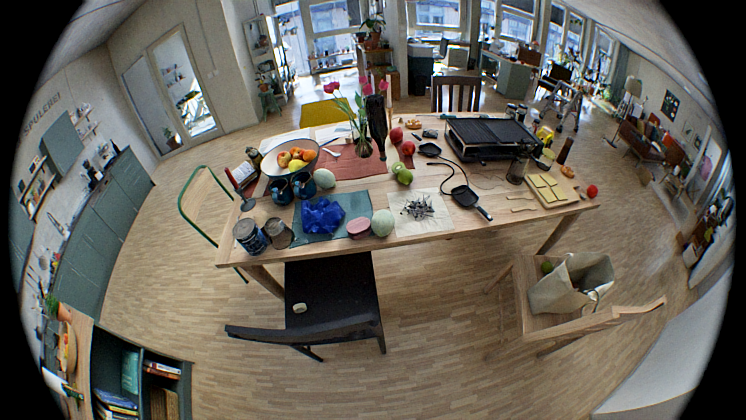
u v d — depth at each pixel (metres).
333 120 1.539
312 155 0.939
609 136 2.666
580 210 0.754
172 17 1.292
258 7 2.584
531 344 1.039
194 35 1.709
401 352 1.140
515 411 0.802
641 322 0.799
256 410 0.917
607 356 0.793
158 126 2.945
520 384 0.901
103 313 1.177
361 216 0.806
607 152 2.279
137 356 0.619
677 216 1.251
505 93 3.198
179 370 0.912
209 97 2.588
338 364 1.118
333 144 1.123
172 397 0.733
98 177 1.340
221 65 2.248
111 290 1.388
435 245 1.559
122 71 1.442
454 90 3.441
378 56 3.621
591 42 3.220
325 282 0.964
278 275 1.502
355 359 1.133
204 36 1.784
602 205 1.626
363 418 0.912
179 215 2.023
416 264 1.482
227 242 0.782
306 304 0.904
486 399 0.894
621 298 1.012
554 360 0.931
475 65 4.750
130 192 1.994
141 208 2.266
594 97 4.540
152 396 0.675
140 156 2.542
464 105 3.003
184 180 2.475
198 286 1.460
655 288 0.897
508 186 0.850
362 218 0.747
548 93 3.802
